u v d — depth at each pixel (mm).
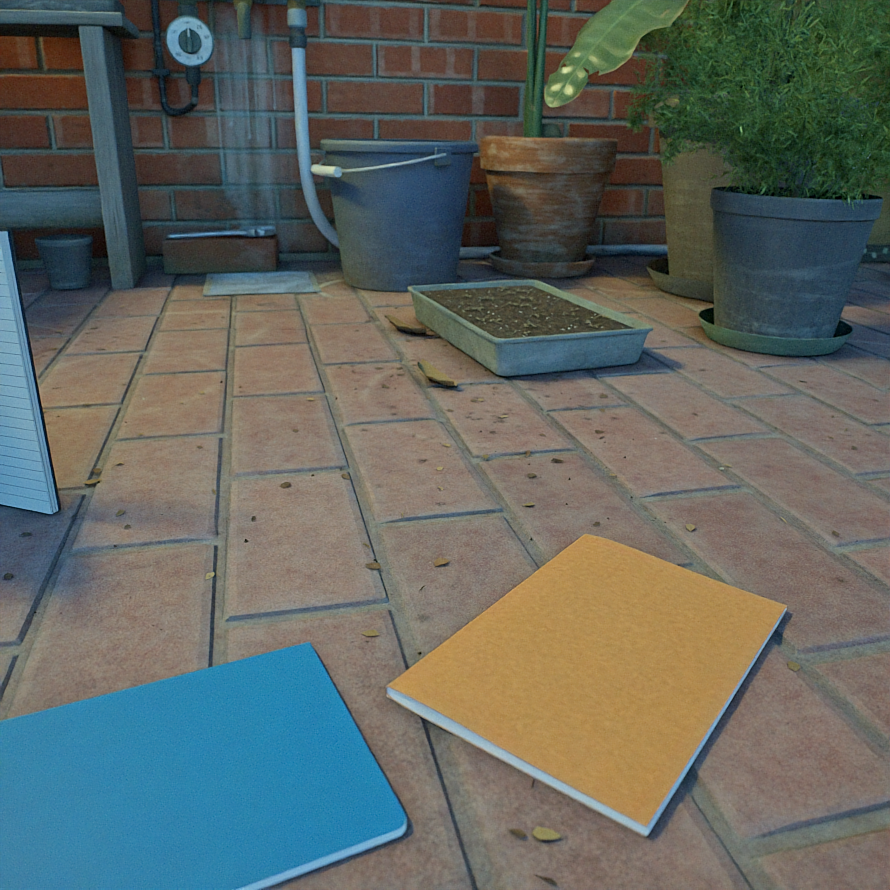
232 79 1537
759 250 1010
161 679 419
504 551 555
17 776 347
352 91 1598
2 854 309
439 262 1397
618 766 360
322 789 346
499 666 421
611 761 363
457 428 777
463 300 1121
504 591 507
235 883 301
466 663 422
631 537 577
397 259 1365
